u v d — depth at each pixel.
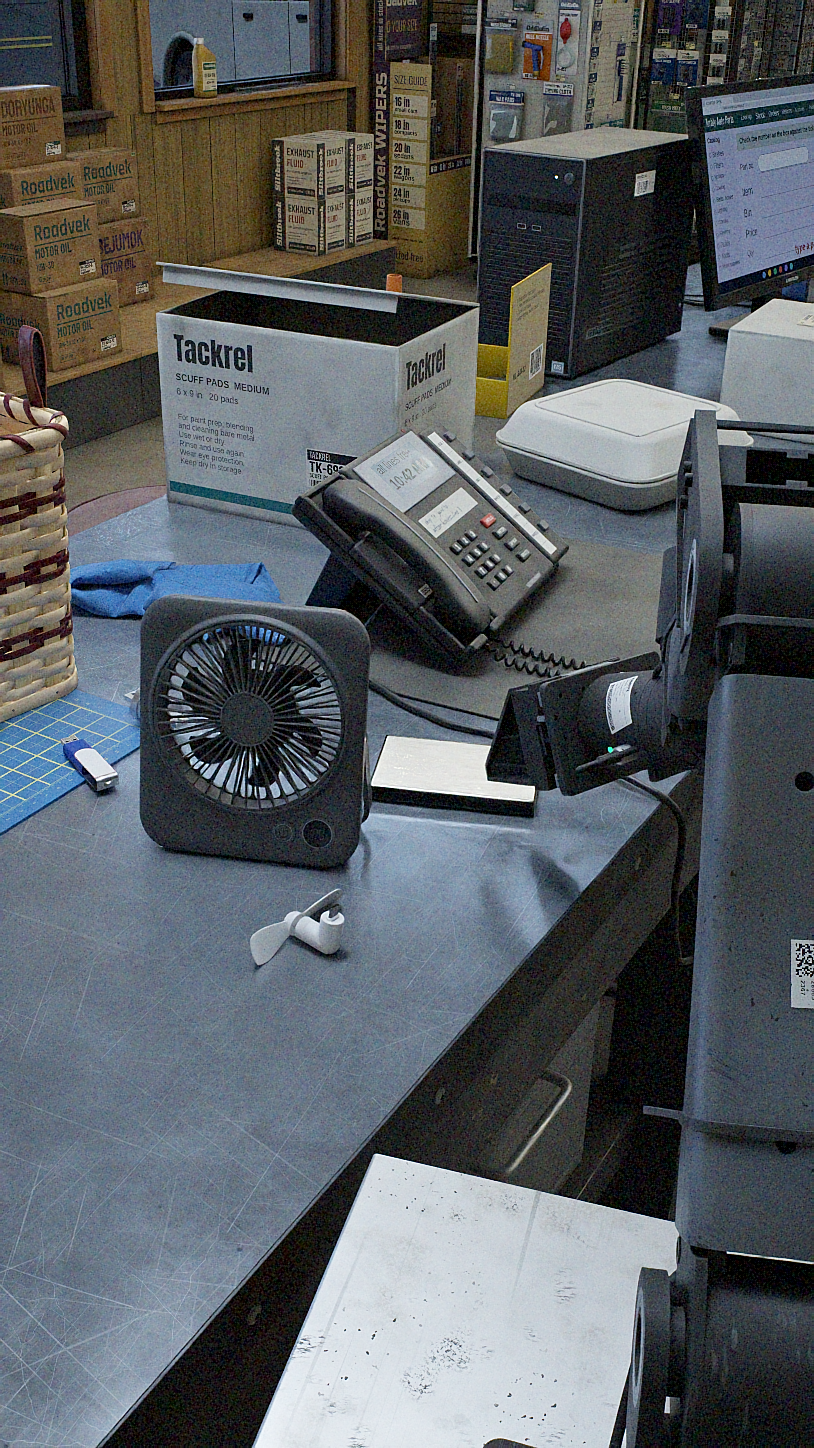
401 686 1.207
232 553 1.462
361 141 6.573
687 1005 1.392
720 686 0.506
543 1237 0.664
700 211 2.084
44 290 4.709
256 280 1.432
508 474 1.694
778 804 0.493
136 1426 0.623
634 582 1.412
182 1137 0.757
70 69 5.520
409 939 0.909
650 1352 0.456
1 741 1.112
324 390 1.442
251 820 0.969
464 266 7.621
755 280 2.209
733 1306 0.456
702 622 0.502
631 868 1.035
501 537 1.349
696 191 2.077
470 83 7.230
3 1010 0.842
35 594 1.114
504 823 1.030
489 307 2.079
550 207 1.960
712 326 2.305
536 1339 0.615
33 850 0.987
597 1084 1.505
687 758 0.844
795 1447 0.445
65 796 1.049
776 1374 0.445
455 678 1.222
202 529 1.519
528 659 1.257
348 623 0.922
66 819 1.022
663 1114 0.532
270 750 0.950
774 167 2.219
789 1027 0.482
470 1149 0.917
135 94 5.734
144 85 5.741
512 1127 1.190
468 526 1.331
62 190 5.120
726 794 0.496
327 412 1.452
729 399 1.846
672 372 2.107
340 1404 0.586
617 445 1.560
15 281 4.680
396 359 1.393
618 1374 0.601
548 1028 0.988
